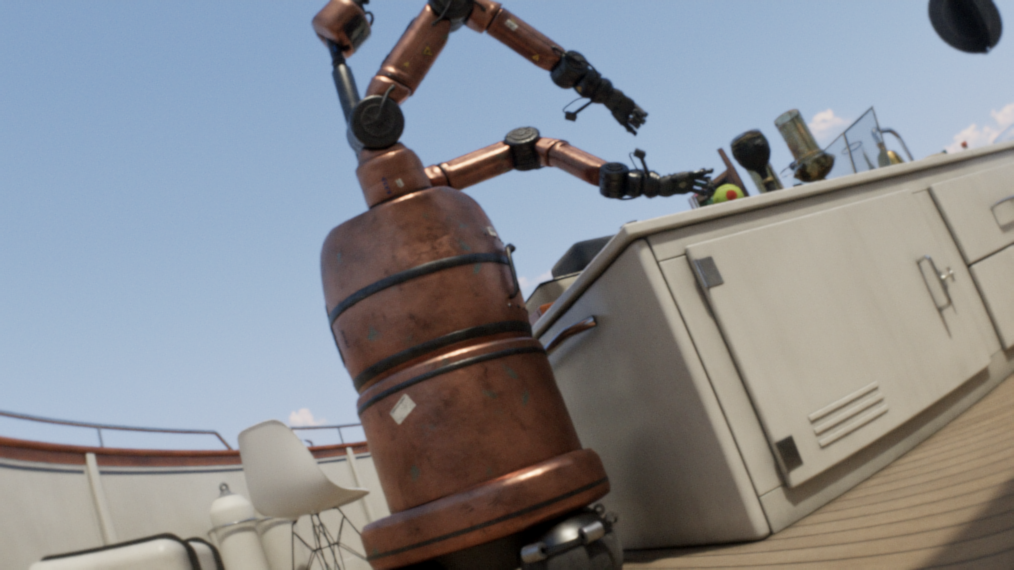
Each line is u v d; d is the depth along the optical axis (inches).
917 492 32.38
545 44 55.83
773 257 48.16
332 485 105.01
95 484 88.97
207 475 118.84
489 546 43.25
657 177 58.07
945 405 48.13
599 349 54.51
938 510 26.90
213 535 112.28
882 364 46.98
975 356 50.45
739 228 49.32
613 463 56.60
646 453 50.95
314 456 155.57
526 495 40.11
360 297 48.08
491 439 43.69
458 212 51.02
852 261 50.37
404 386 45.25
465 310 47.44
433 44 52.85
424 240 48.76
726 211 48.96
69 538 78.92
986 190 60.93
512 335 49.07
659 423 48.27
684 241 47.39
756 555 36.43
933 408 47.63
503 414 44.61
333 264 50.36
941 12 148.00
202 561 68.46
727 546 42.63
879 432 44.37
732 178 61.84
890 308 49.54
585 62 56.07
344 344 49.43
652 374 47.78
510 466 43.23
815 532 35.40
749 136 57.71
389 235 48.89
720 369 43.81
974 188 60.24
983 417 41.67
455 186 65.33
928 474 35.00
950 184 58.99
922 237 54.26
